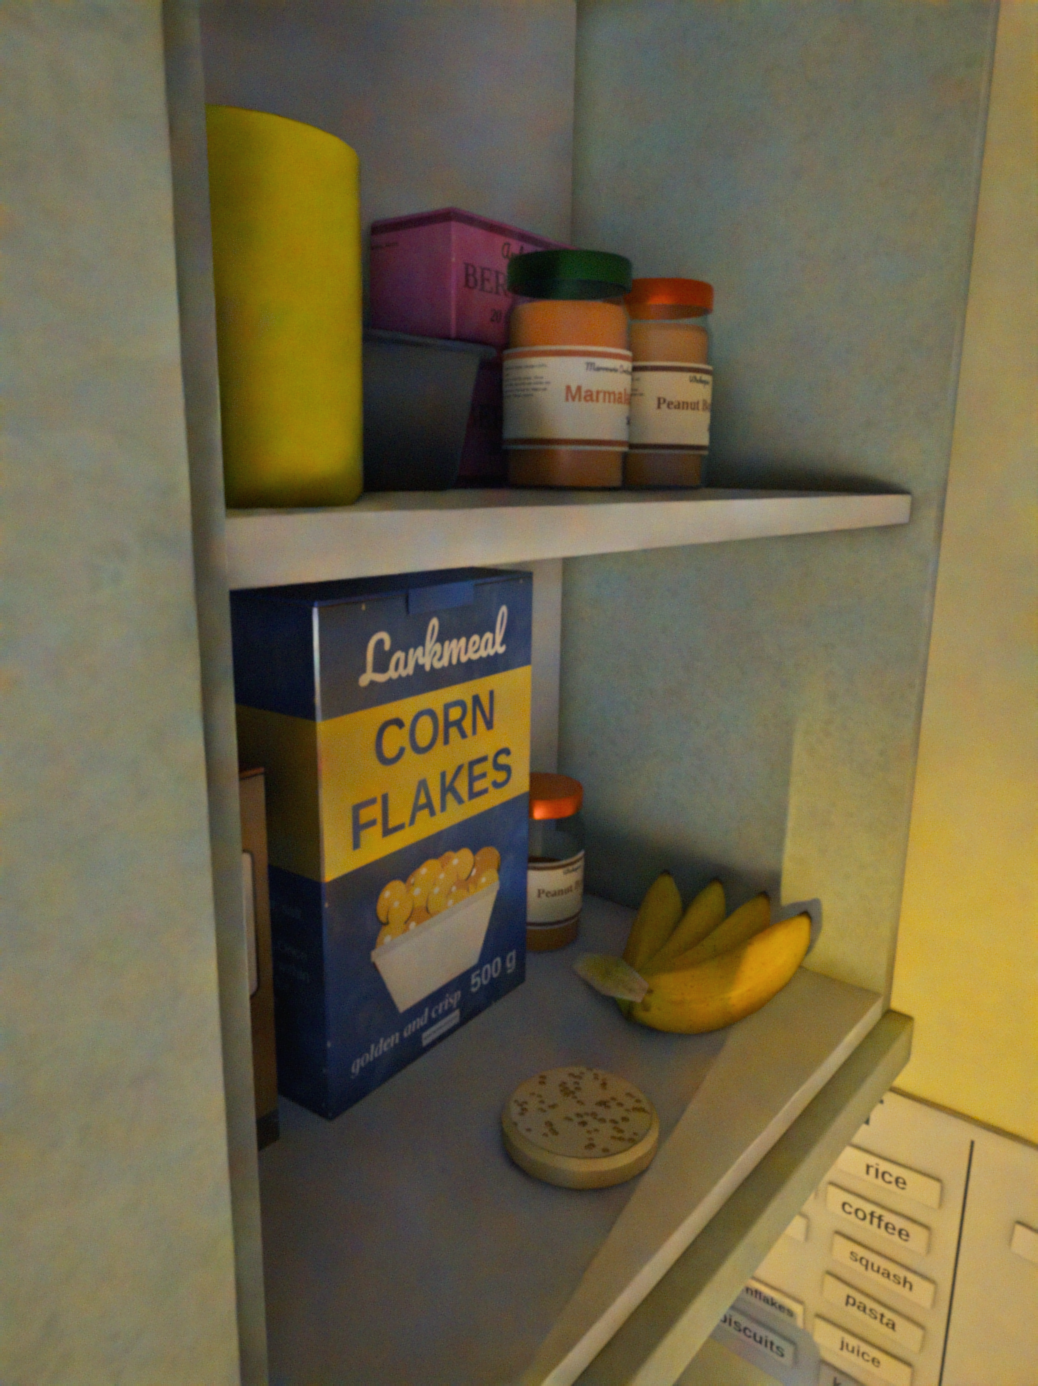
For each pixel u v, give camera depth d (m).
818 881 0.696
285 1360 0.395
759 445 0.672
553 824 0.842
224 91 0.507
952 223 0.574
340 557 0.262
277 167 0.255
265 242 0.257
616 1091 0.539
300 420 0.272
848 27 0.593
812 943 0.707
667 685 0.750
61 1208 0.190
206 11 0.493
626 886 0.806
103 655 0.180
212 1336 0.225
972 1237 0.678
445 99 0.624
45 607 0.170
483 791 0.612
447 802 0.583
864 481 0.630
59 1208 0.190
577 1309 0.421
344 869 0.517
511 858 0.650
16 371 0.160
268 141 0.252
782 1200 0.523
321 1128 0.533
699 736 0.739
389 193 0.600
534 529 0.325
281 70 0.530
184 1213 0.213
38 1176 0.185
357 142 0.576
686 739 0.747
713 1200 0.495
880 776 0.655
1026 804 0.618
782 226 0.638
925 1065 0.688
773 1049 0.612
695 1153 0.518
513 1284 0.433
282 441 0.270
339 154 0.270
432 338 0.446
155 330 0.178
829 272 0.623
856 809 0.669
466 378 0.479
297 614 0.482
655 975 0.608
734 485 0.688
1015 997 0.641
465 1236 0.460
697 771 0.745
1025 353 0.578
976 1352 0.690
